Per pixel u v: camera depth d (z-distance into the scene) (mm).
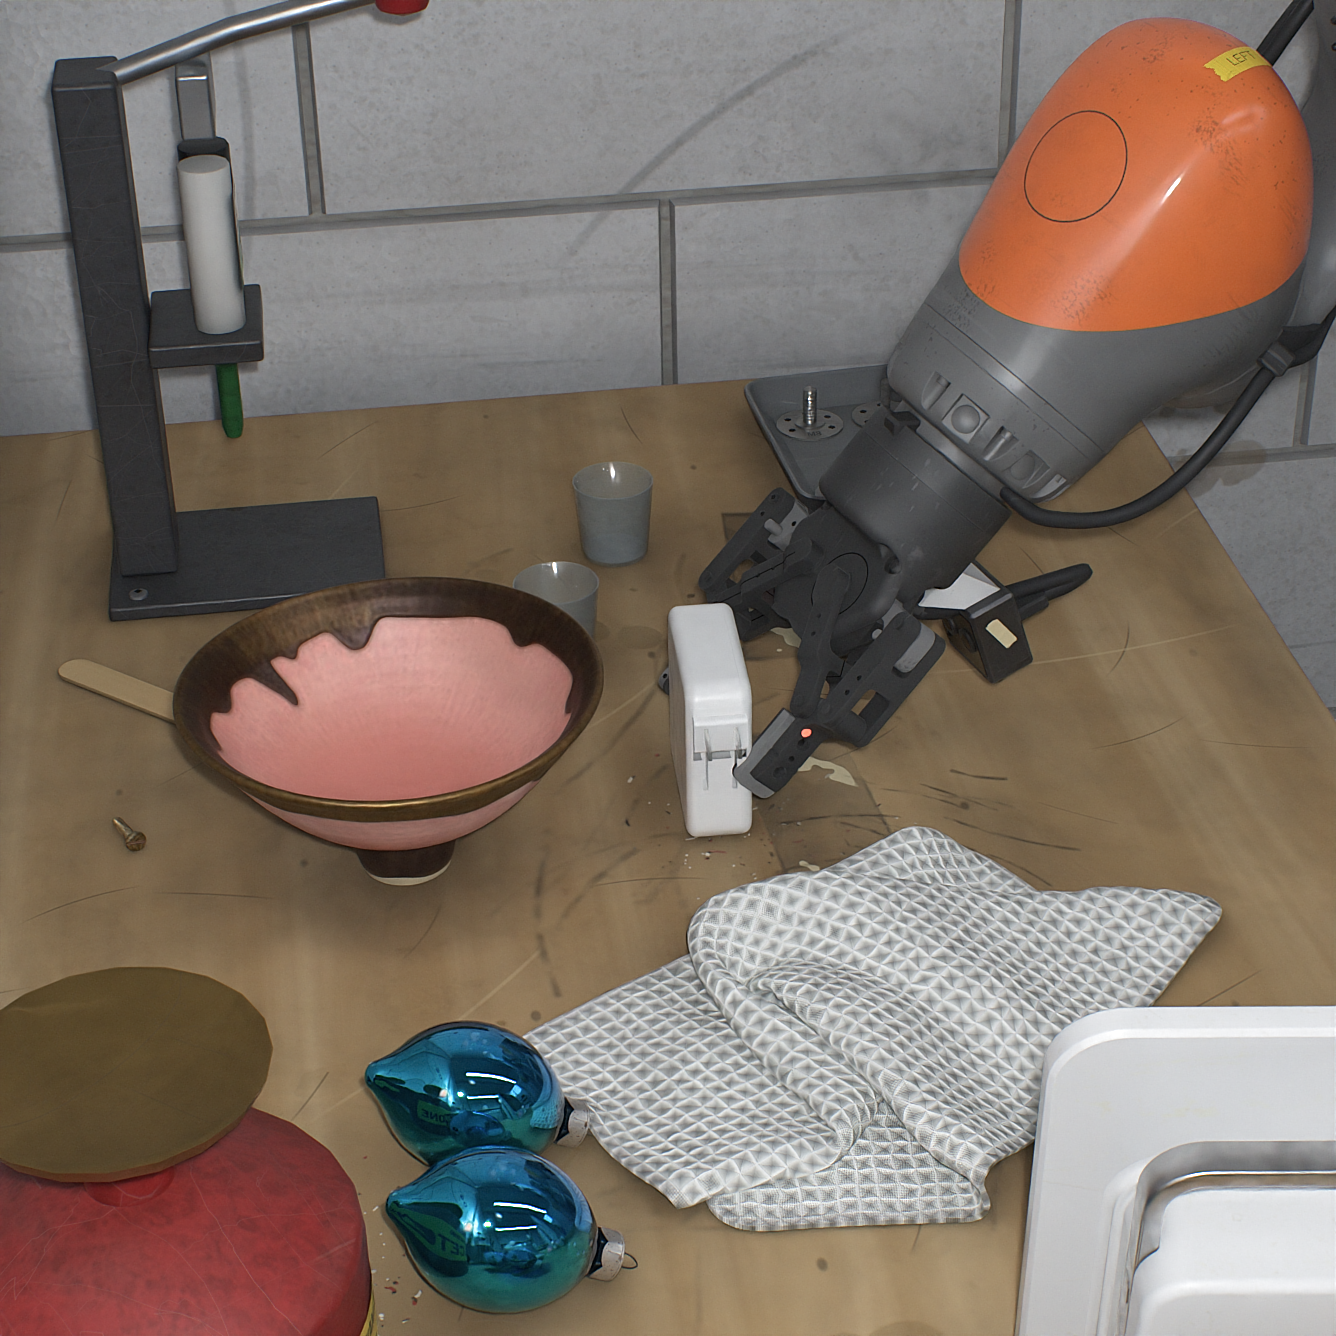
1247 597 1379
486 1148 953
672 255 1601
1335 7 1145
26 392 1585
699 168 1571
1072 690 1308
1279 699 1298
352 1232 856
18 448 1543
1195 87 1114
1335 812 1218
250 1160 858
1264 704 1294
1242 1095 826
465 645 1216
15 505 1485
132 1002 848
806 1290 973
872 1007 1060
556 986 1122
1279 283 1150
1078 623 1360
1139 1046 812
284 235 1557
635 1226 1002
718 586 1255
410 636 1220
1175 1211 834
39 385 1584
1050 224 1132
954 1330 955
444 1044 998
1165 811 1221
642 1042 1084
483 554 1430
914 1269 981
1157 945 1127
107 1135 796
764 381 1557
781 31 1535
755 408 1525
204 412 1607
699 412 1567
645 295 1608
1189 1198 837
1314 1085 823
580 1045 1085
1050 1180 851
